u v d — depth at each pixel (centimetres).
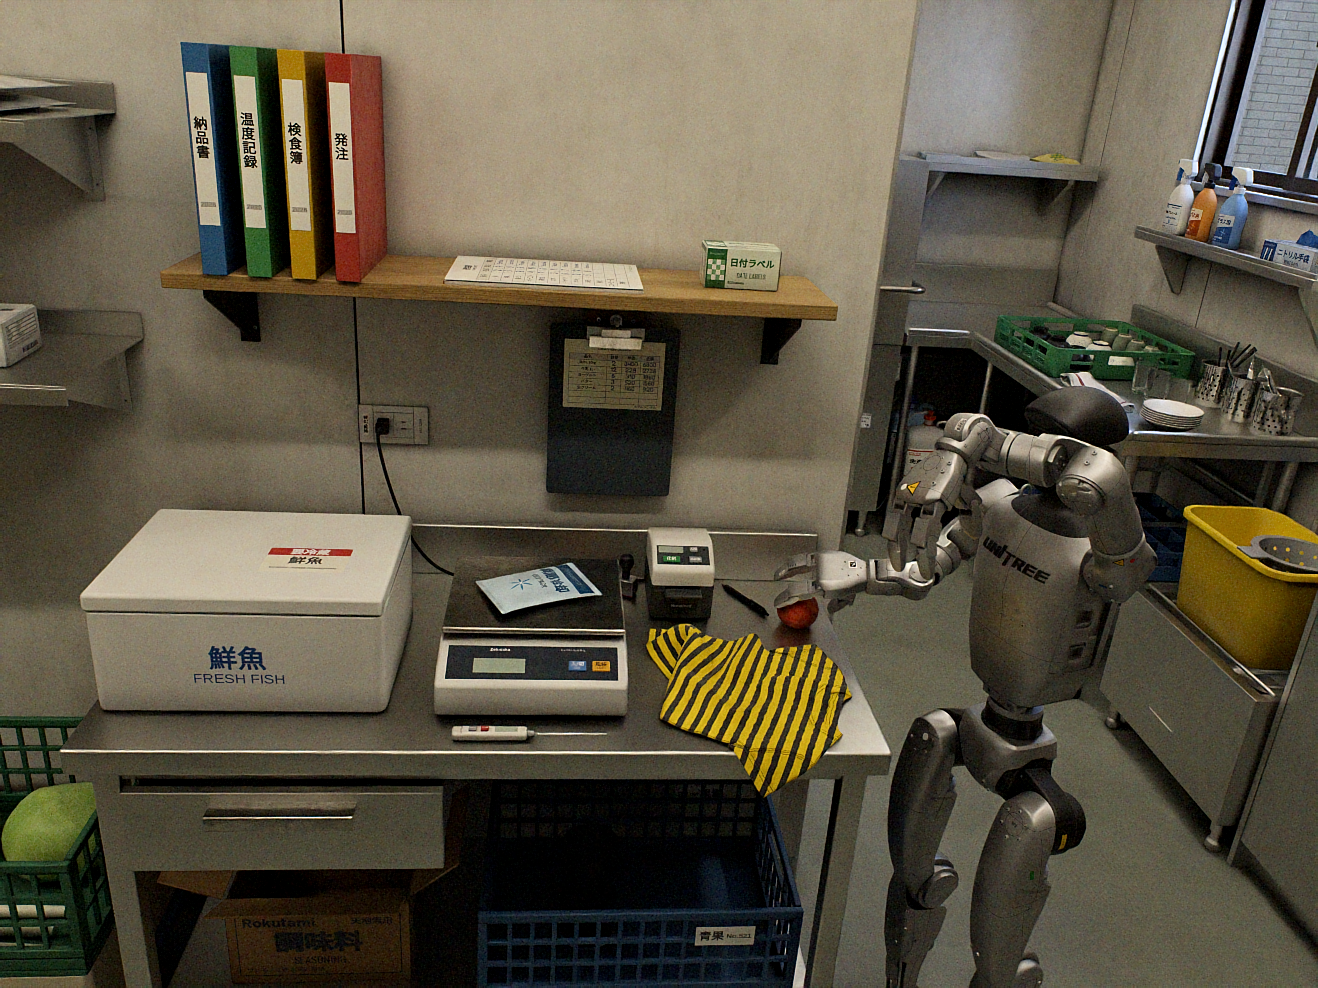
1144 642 284.1
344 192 146.9
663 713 154.8
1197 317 355.8
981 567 159.7
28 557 189.2
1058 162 416.8
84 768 140.1
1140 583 140.4
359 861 151.4
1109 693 301.1
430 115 167.1
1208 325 349.5
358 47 162.5
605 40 165.2
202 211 146.1
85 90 160.9
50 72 160.0
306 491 189.1
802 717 157.4
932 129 430.0
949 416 469.1
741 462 194.6
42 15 157.0
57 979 162.8
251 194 145.9
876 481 414.0
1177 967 222.3
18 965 161.1
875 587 176.5
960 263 452.3
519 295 155.3
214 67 141.4
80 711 201.9
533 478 192.1
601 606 163.6
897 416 435.6
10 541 187.7
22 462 182.5
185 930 213.2
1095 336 410.1
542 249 176.6
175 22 158.9
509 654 154.0
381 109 164.5
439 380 183.6
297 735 145.5
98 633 142.6
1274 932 233.8
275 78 148.8
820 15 166.7
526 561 176.5
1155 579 316.7
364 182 152.5
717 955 189.3
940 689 319.6
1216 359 327.0
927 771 176.1
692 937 174.9
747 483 196.3
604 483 189.8
